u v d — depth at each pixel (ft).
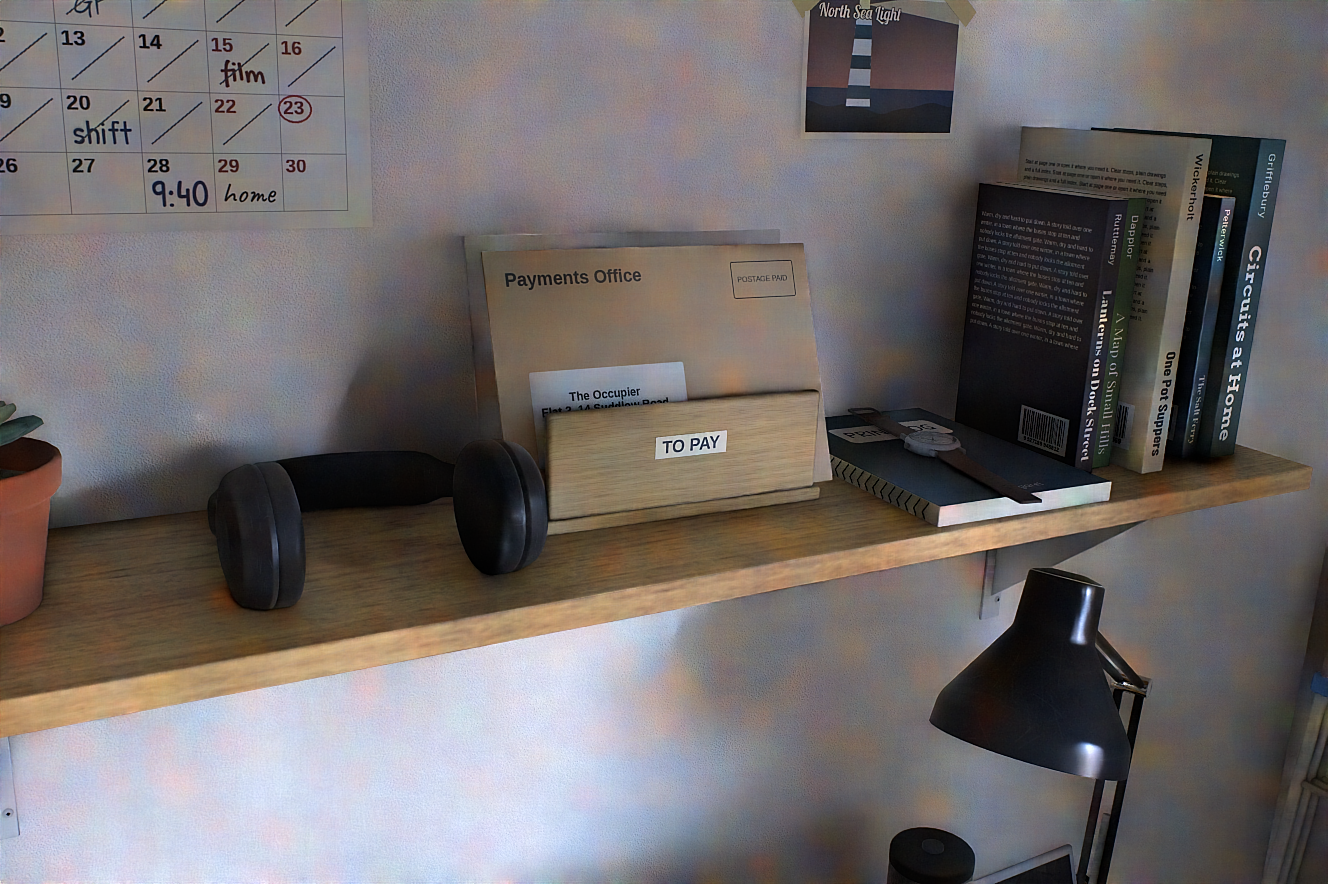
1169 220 2.936
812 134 3.060
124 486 2.503
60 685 1.840
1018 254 3.119
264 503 2.003
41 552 2.056
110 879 2.696
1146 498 2.908
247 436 2.596
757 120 2.992
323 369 2.637
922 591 3.665
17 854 2.586
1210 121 3.747
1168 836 4.604
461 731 3.027
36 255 2.322
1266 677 4.649
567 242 2.688
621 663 3.206
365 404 2.701
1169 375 3.037
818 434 2.823
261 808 2.824
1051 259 3.029
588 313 2.599
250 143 2.447
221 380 2.541
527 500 2.190
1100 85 3.496
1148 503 2.916
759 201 3.052
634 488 2.569
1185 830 4.648
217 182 2.436
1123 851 4.490
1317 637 4.685
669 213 2.941
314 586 2.223
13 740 2.524
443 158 2.646
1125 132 3.358
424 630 2.088
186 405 2.521
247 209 2.475
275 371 2.590
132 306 2.424
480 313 2.608
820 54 3.021
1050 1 3.333
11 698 1.799
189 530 2.461
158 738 2.668
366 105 2.534
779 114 3.017
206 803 2.758
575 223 2.831
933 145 3.266
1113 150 3.054
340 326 2.631
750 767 3.513
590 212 2.842
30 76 2.238
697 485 2.637
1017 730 2.718
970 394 3.318
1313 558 4.600
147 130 2.353
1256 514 4.361
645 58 2.811
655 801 3.377
